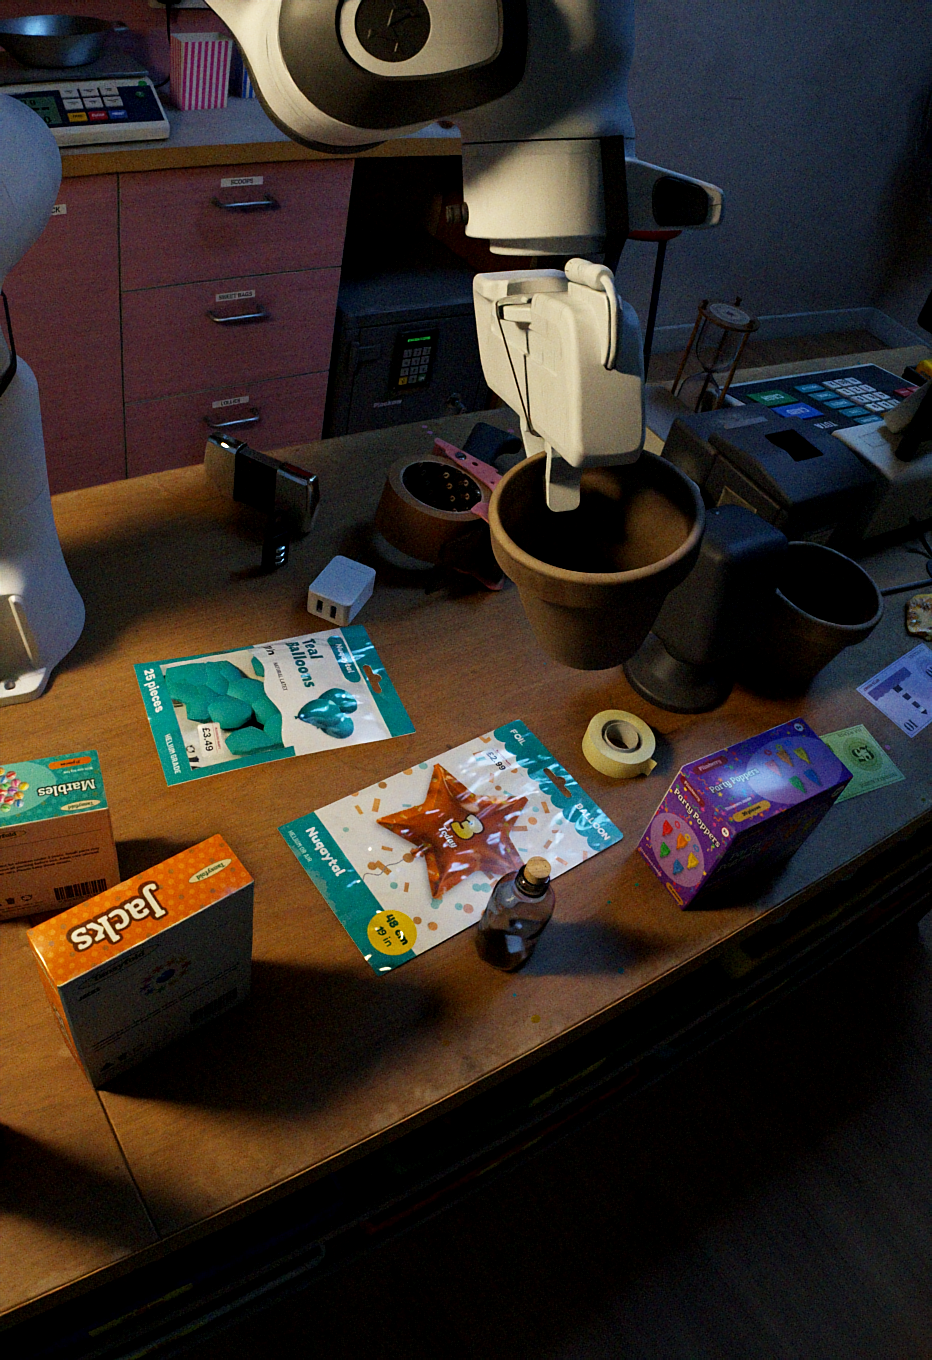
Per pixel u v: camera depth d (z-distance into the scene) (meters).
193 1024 0.558
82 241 1.648
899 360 1.460
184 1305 0.679
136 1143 0.512
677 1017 0.927
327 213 1.877
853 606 0.857
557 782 0.750
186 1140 0.519
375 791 0.711
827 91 2.880
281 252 1.886
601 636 0.525
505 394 0.563
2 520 0.636
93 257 1.681
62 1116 0.514
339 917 0.636
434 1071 0.576
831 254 3.493
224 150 1.657
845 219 3.388
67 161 1.520
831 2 2.621
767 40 2.614
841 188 3.254
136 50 1.802
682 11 2.404
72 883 0.586
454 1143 0.773
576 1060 0.892
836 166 3.158
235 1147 0.522
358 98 0.398
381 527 0.885
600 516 0.569
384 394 2.311
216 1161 0.515
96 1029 0.479
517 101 0.424
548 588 0.488
